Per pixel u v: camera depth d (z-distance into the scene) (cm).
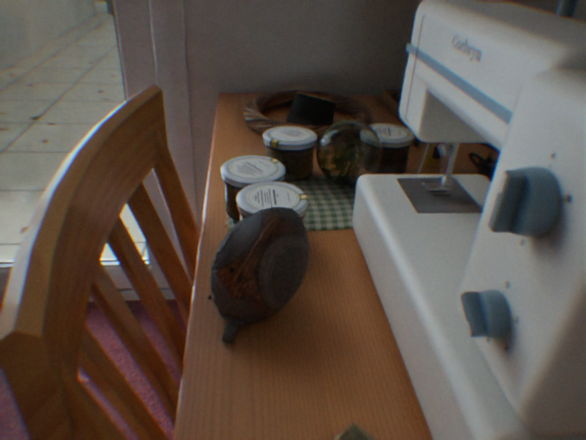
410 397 40.7
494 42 33.2
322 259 57.3
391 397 40.6
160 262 60.6
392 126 79.6
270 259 43.3
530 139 26.4
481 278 32.1
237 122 96.6
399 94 104.8
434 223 49.1
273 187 58.3
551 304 24.8
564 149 23.6
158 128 60.8
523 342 27.3
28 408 26.0
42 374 25.1
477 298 30.0
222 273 43.9
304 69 115.9
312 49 113.7
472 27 36.5
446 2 43.9
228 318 45.0
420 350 37.9
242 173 61.3
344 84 118.8
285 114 102.2
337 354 44.5
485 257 31.5
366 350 45.1
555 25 34.1
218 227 62.4
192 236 67.8
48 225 31.8
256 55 113.1
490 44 33.6
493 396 30.7
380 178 57.6
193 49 111.1
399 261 43.7
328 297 51.4
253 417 38.3
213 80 115.2
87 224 39.9
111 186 47.5
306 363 43.4
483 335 29.2
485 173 77.1
